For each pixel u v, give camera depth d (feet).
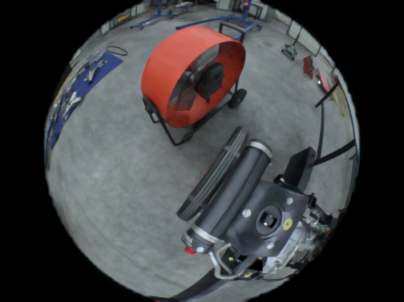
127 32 5.749
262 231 1.220
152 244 2.799
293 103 4.472
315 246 1.863
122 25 6.708
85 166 3.190
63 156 3.131
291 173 2.053
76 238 2.156
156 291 2.079
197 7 8.284
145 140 3.594
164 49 1.652
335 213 3.186
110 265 2.207
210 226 0.883
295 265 2.075
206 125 3.845
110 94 3.982
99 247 2.418
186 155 3.563
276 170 3.621
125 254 2.554
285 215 1.261
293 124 4.157
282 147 3.849
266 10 6.161
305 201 1.316
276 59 5.375
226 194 0.975
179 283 2.396
